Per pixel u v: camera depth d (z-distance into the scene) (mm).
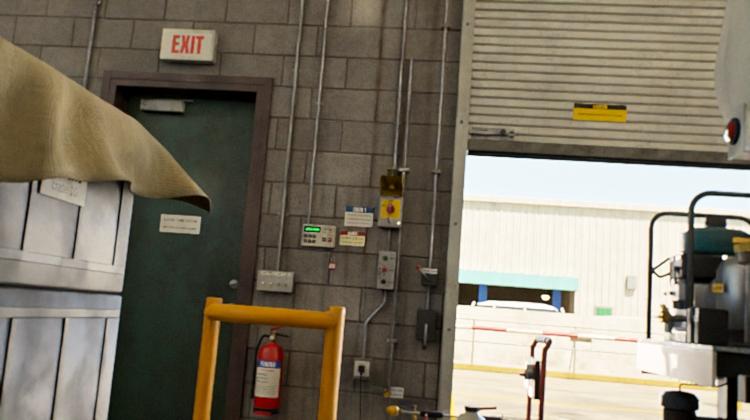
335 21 4552
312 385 4245
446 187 4333
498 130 4281
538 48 4336
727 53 1965
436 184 4297
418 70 4454
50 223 908
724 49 1996
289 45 4560
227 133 4680
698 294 2424
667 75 4235
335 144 4438
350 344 4256
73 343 982
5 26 4778
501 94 4316
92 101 970
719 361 1977
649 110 4216
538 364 2987
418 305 4249
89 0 4744
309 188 4415
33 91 815
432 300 4246
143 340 4540
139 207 4667
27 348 874
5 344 829
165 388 4483
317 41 4550
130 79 4621
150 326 4548
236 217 4594
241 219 4589
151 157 1124
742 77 1867
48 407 929
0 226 806
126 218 1122
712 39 4237
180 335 4521
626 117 4219
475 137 4288
